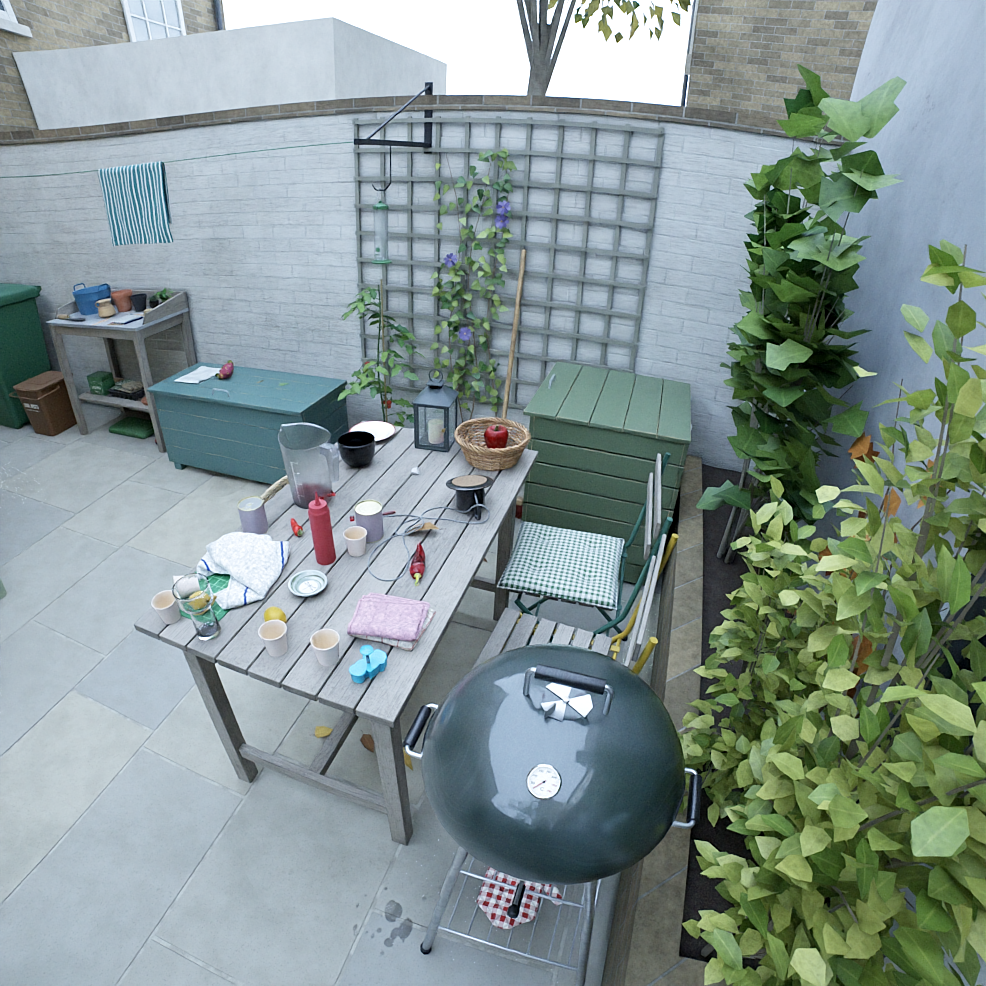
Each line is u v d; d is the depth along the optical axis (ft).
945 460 1.928
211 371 10.605
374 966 4.108
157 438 11.211
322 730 6.076
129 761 5.514
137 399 11.486
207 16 22.157
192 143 9.202
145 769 5.452
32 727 5.688
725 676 3.946
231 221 9.836
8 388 11.652
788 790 2.143
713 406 9.061
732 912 2.423
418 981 4.032
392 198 8.840
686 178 7.441
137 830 4.873
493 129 7.847
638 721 3.000
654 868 3.873
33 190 10.726
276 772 5.636
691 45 18.633
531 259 8.748
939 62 4.323
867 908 1.585
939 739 1.723
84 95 15.838
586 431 7.477
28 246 11.588
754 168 7.073
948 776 1.490
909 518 4.041
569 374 8.818
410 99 7.876
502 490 5.963
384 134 8.282
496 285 9.133
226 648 3.952
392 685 3.792
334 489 5.843
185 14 21.115
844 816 1.487
